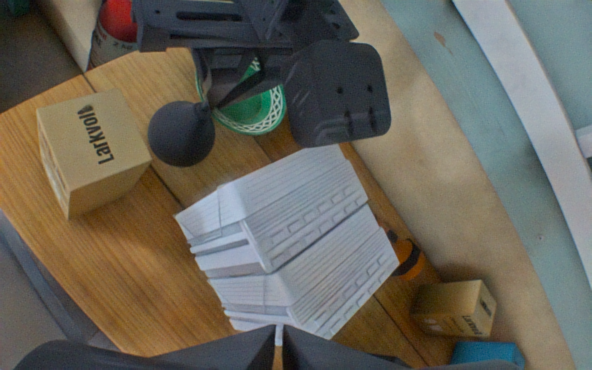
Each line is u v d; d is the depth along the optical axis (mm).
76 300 271
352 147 558
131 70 361
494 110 384
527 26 313
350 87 154
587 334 471
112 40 562
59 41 970
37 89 898
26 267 675
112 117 227
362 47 160
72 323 704
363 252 284
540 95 318
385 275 292
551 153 343
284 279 229
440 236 569
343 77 152
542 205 411
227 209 234
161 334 307
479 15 310
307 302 236
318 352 65
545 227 425
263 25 180
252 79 247
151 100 367
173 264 335
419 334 536
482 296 474
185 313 328
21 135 274
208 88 222
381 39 434
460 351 572
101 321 278
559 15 289
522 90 327
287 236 242
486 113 392
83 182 204
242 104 438
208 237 277
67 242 279
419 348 527
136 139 234
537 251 451
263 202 236
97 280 286
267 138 455
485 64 361
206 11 177
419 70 430
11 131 269
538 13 299
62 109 206
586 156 327
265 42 186
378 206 557
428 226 572
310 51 142
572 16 282
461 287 501
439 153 483
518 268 511
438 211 542
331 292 251
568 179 345
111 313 286
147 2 160
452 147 465
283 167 256
